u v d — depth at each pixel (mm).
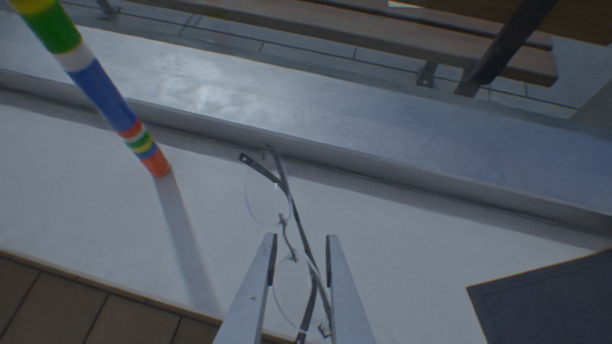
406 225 349
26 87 402
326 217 350
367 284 318
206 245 331
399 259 331
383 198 363
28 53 395
